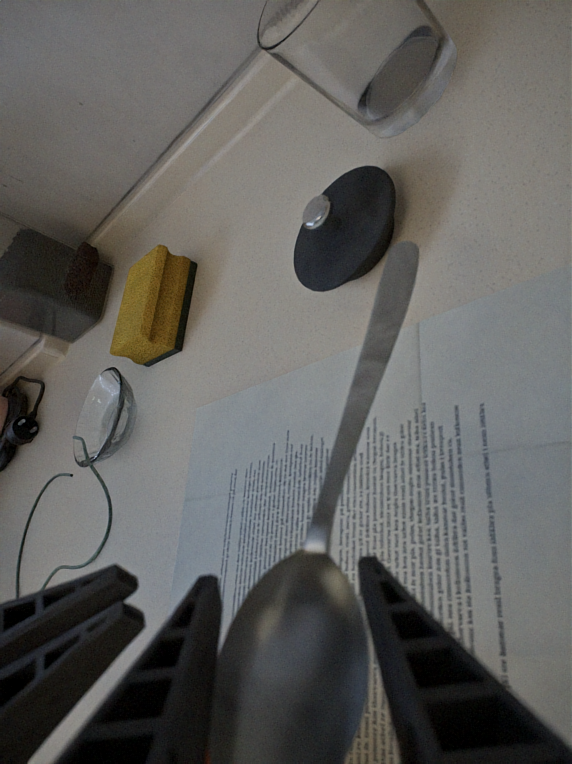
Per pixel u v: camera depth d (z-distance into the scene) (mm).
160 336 467
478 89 290
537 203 238
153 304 463
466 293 253
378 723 218
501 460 213
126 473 483
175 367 474
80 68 496
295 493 300
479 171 271
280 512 305
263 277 405
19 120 557
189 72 492
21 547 642
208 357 432
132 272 515
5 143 588
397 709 91
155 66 489
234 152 525
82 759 85
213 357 426
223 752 120
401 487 246
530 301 225
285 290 375
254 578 304
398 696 88
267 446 334
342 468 143
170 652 112
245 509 331
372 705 223
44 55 487
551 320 215
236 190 493
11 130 571
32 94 526
